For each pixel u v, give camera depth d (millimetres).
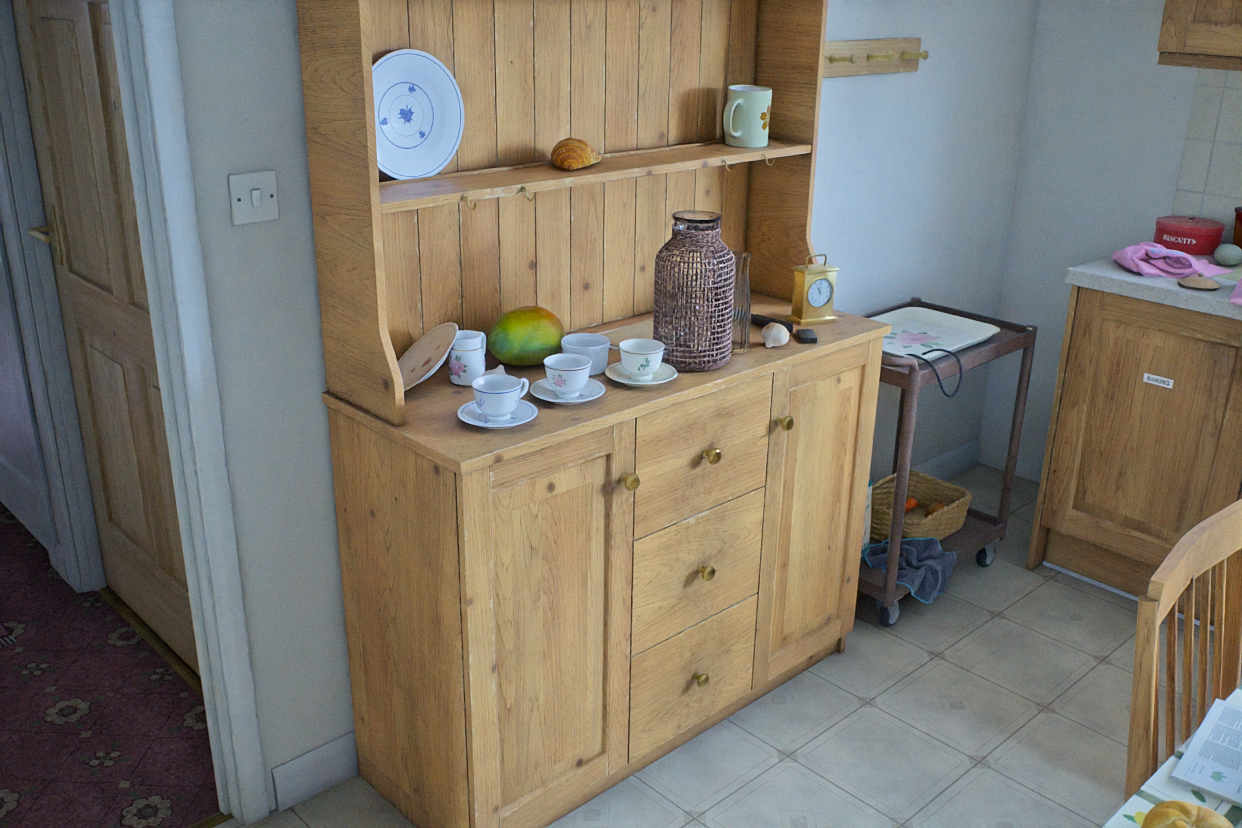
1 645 2897
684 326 2232
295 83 1951
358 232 1918
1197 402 2884
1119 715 2699
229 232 1945
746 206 2794
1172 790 1316
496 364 2296
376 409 2017
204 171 1885
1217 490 2898
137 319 2501
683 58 2512
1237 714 1445
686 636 2413
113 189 2426
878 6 2991
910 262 3438
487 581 1968
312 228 2050
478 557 1937
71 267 2782
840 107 2999
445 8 2070
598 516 2124
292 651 2276
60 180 2697
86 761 2482
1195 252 3178
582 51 2313
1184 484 2959
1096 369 3068
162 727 2599
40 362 2904
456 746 2098
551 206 2371
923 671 2861
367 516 2138
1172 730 1674
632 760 2403
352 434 2103
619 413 2061
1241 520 1738
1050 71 3563
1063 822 2353
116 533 2995
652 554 2258
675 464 2229
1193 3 2923
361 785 2428
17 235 2783
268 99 1926
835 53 2897
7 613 3040
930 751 2565
